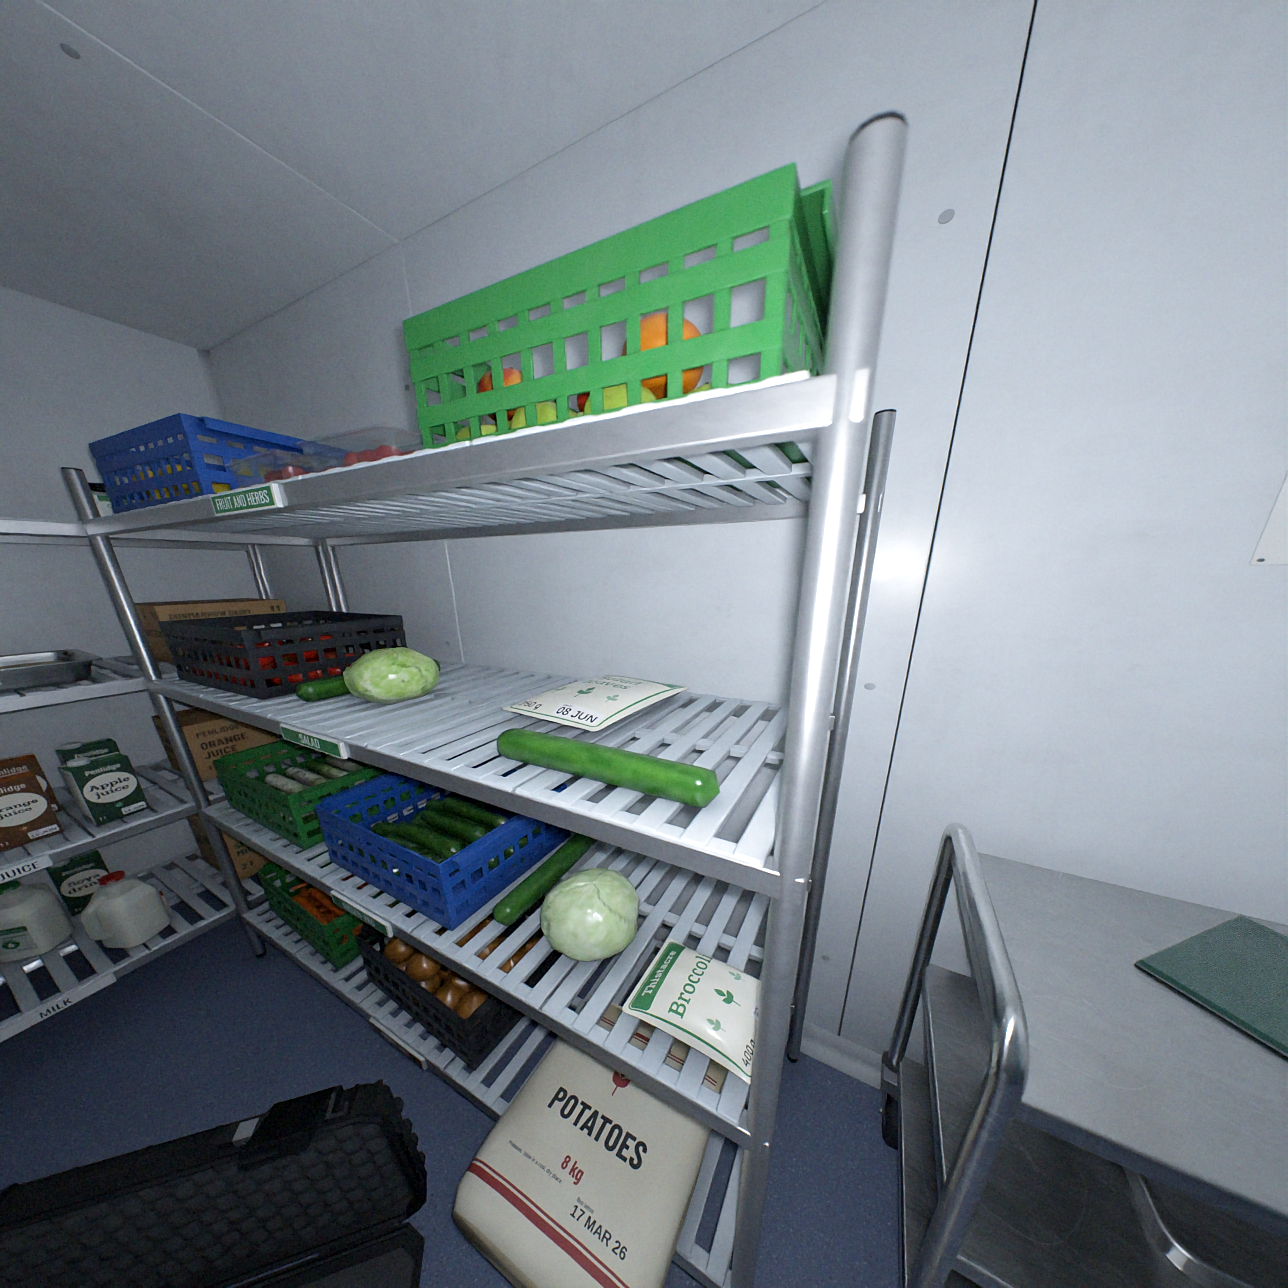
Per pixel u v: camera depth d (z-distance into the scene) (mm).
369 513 739
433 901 700
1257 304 448
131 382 1229
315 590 1447
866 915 849
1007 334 537
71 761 973
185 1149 514
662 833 390
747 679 825
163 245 912
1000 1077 355
